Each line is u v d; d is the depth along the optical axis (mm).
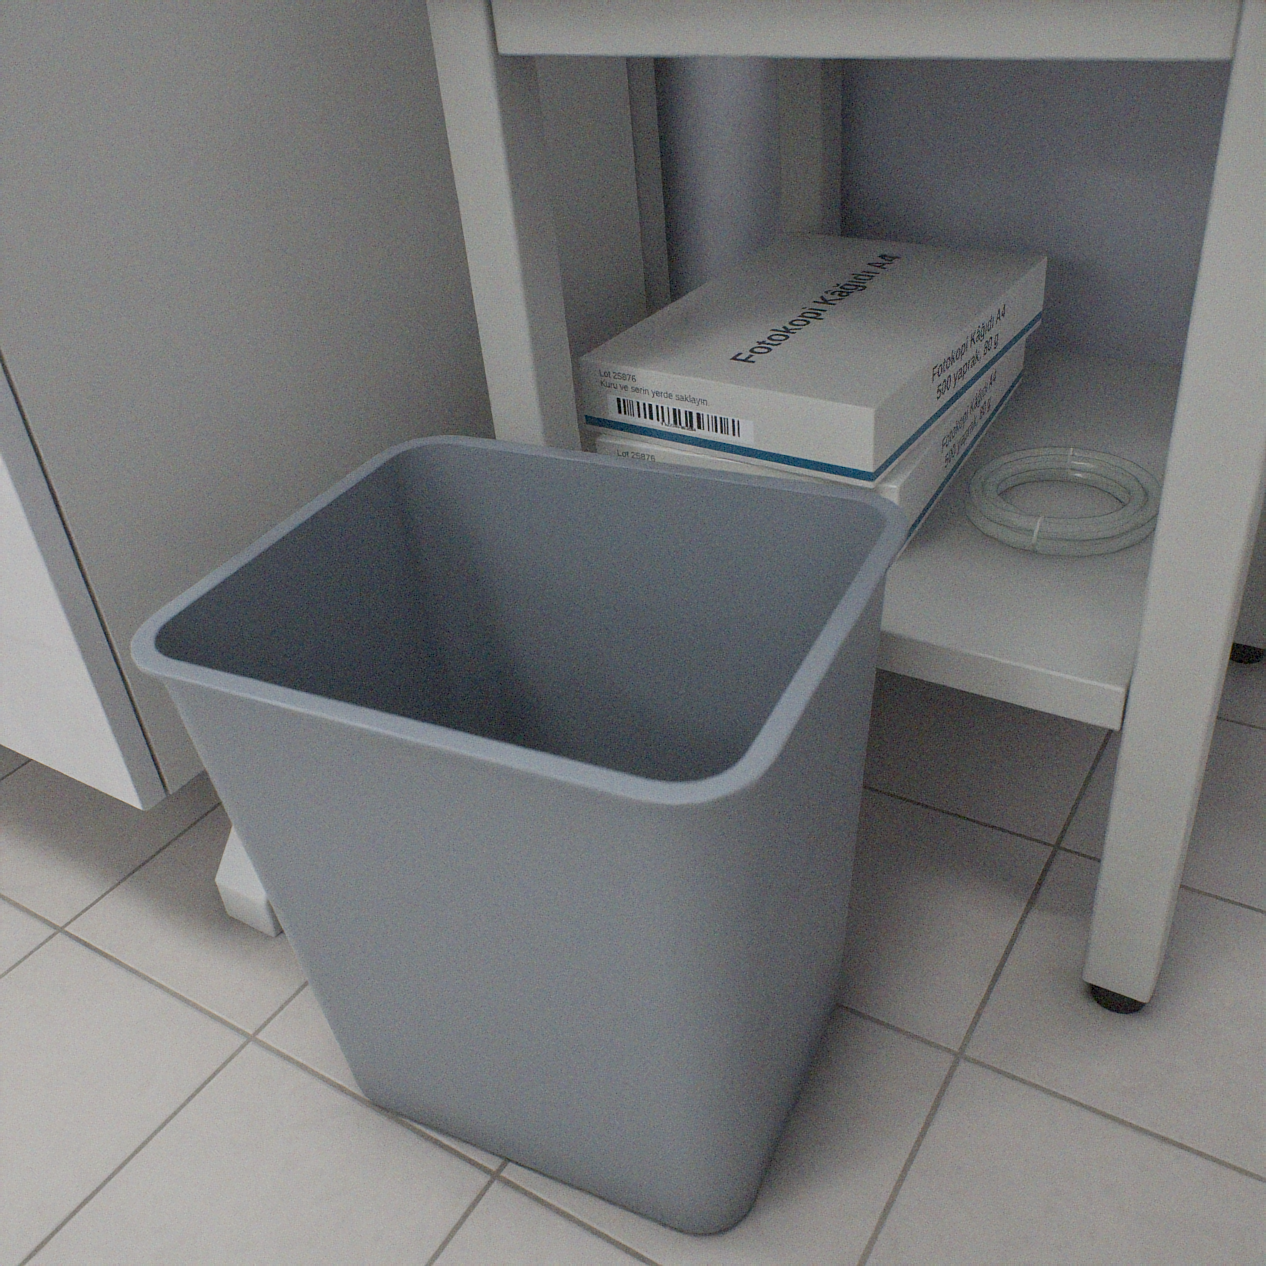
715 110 1111
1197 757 632
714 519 671
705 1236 660
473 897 554
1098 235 990
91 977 852
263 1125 741
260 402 747
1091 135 955
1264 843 864
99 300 641
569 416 783
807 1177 683
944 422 804
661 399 790
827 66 977
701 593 698
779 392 738
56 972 859
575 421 790
